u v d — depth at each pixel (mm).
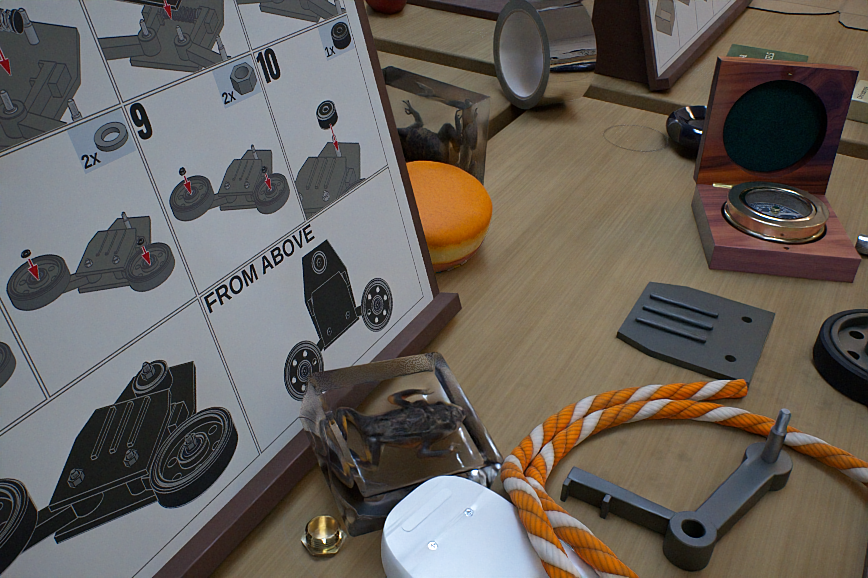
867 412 487
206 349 378
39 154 308
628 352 525
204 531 376
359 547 393
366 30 472
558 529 356
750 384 504
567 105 869
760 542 405
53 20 311
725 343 529
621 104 920
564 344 529
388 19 1098
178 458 366
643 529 408
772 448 428
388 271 495
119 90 336
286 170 419
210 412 381
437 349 520
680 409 469
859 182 743
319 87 438
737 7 1139
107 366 335
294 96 422
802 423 477
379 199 485
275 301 415
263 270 407
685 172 746
